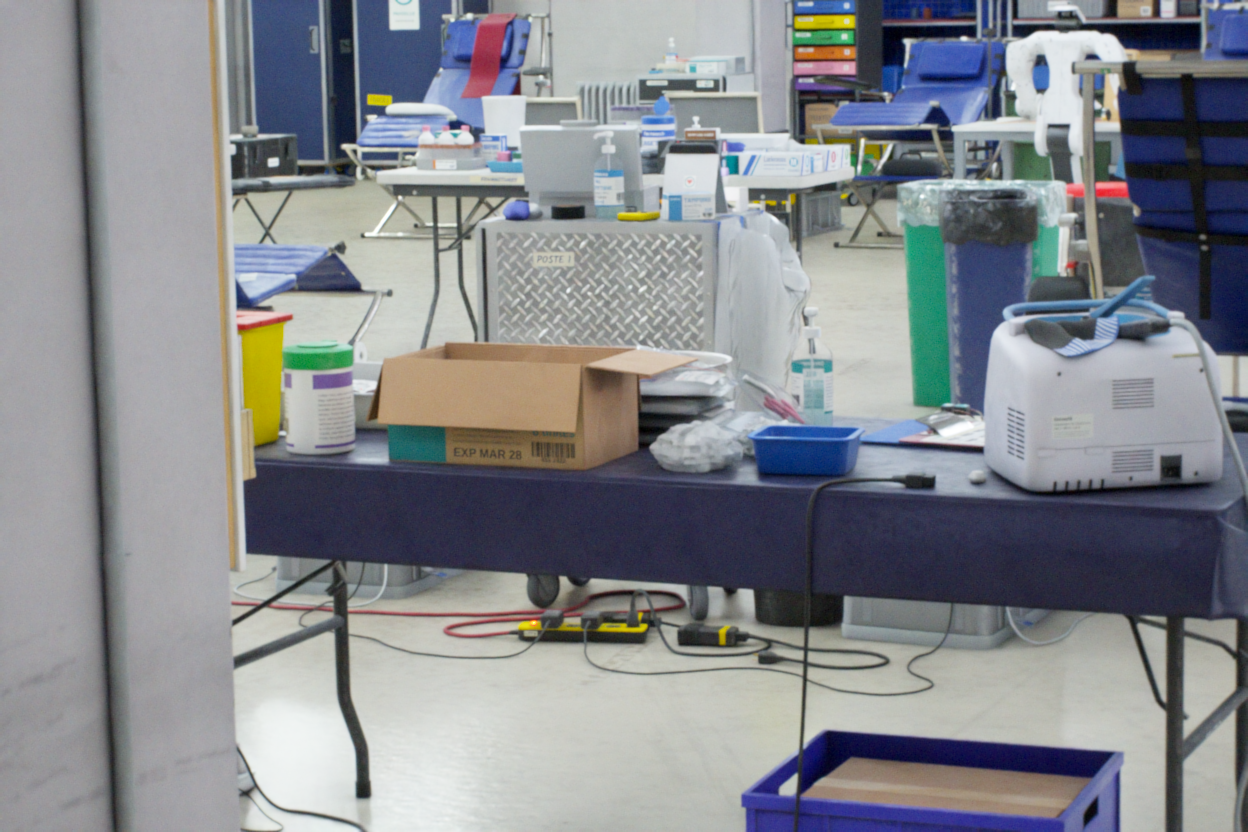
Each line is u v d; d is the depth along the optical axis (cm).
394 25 2253.4
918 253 1027.7
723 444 454.9
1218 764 563.2
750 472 453.2
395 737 595.7
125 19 276.3
